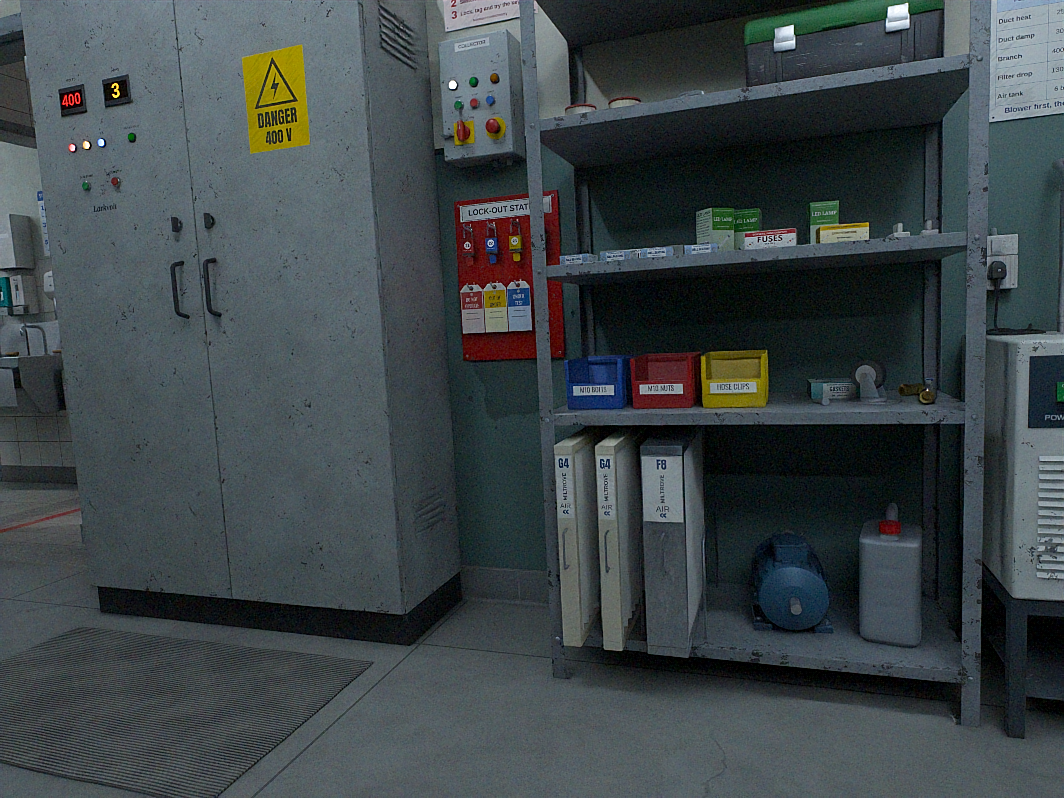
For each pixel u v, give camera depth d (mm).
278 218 2014
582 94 2087
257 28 1965
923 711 1601
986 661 1810
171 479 2255
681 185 2036
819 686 1731
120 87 2133
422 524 2141
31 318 4858
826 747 1487
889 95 1552
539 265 1726
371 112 1911
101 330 2278
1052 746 1451
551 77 2121
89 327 2293
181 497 2250
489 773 1458
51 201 2284
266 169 2008
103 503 2363
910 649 1640
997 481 1535
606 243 2125
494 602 2371
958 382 1867
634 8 1840
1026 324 1803
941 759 1428
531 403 2262
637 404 1784
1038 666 1586
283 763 1530
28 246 4747
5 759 1589
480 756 1518
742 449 2066
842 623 1796
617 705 1693
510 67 2062
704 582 1732
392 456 1994
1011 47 1742
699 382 1908
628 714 1651
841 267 1926
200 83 2047
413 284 2118
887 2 1517
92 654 2115
